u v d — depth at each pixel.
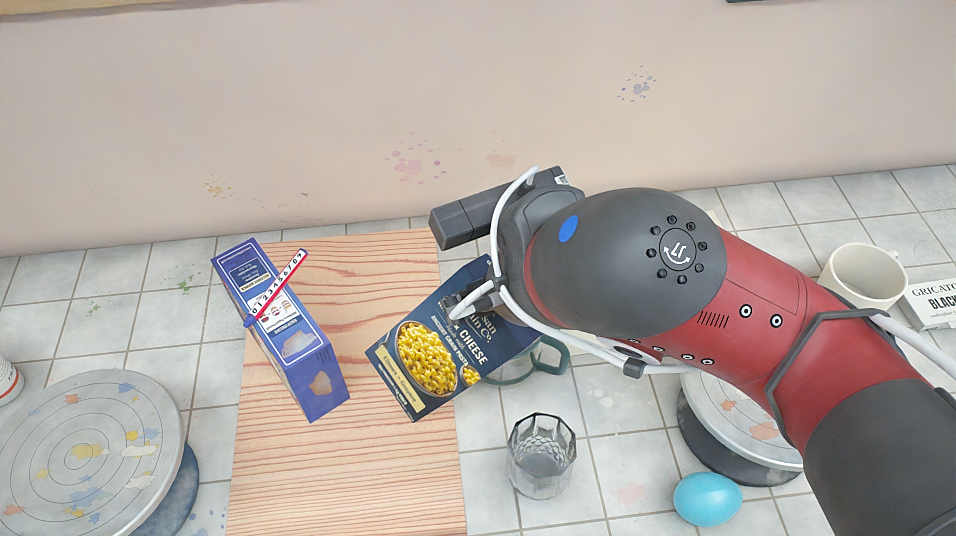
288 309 0.790
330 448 0.830
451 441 0.833
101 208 0.973
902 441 0.309
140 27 0.760
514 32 0.823
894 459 0.304
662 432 0.838
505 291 0.502
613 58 0.871
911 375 0.352
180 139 0.892
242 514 0.782
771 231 1.035
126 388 0.750
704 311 0.377
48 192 0.937
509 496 0.792
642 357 0.440
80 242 1.023
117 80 0.810
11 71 0.784
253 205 1.005
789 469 0.691
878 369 0.359
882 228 1.035
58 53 0.773
